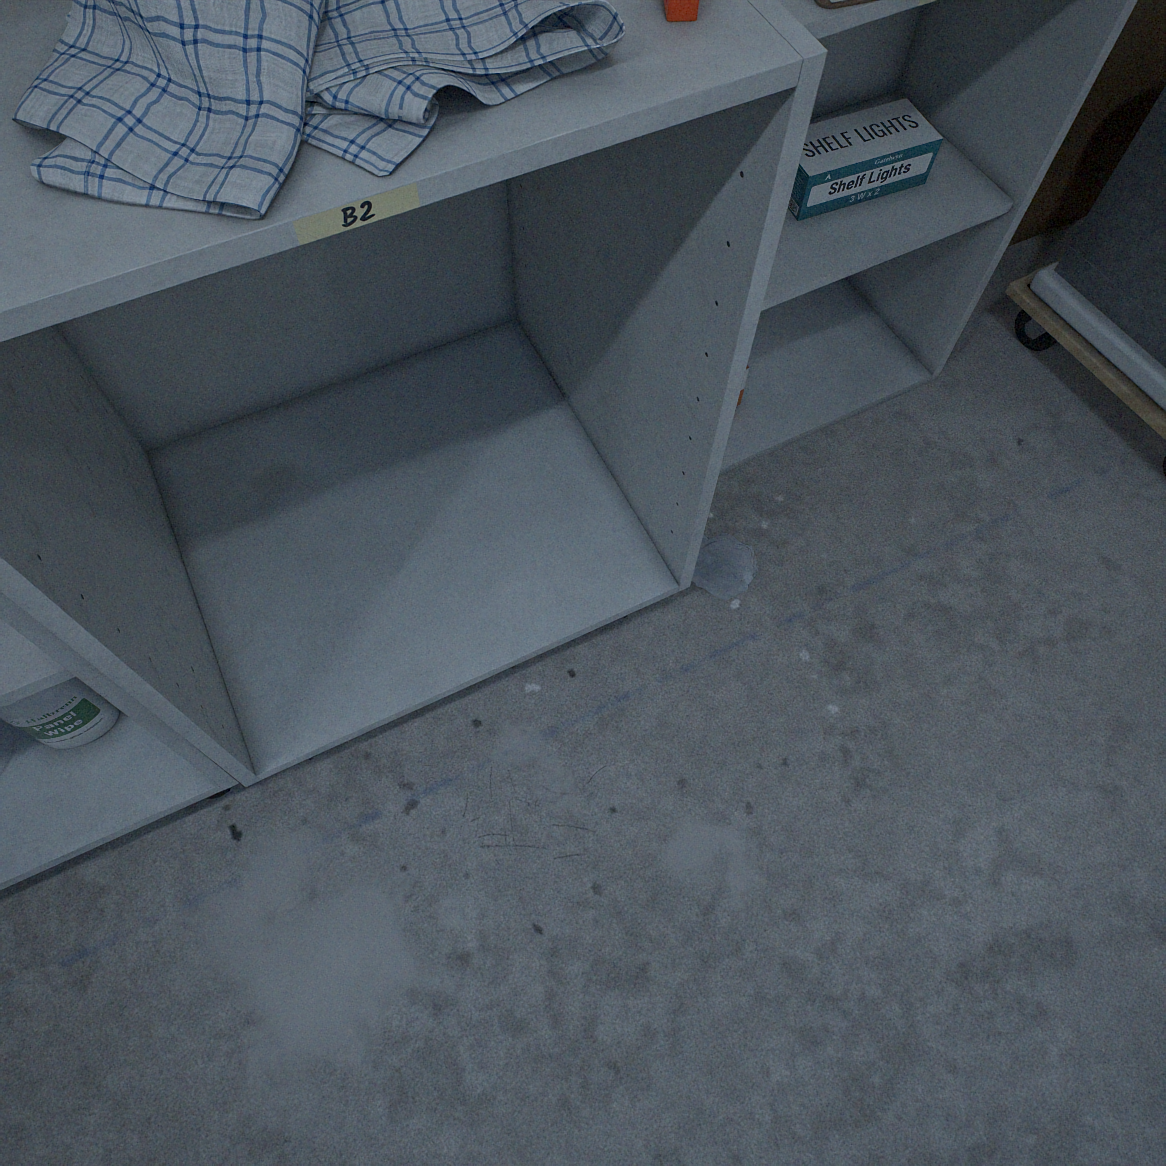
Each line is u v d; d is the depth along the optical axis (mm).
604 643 1307
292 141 481
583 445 1269
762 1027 1076
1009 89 1163
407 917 1129
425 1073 1050
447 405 1297
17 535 624
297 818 1185
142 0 468
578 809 1195
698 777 1216
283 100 478
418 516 1211
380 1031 1069
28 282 452
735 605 1338
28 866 991
